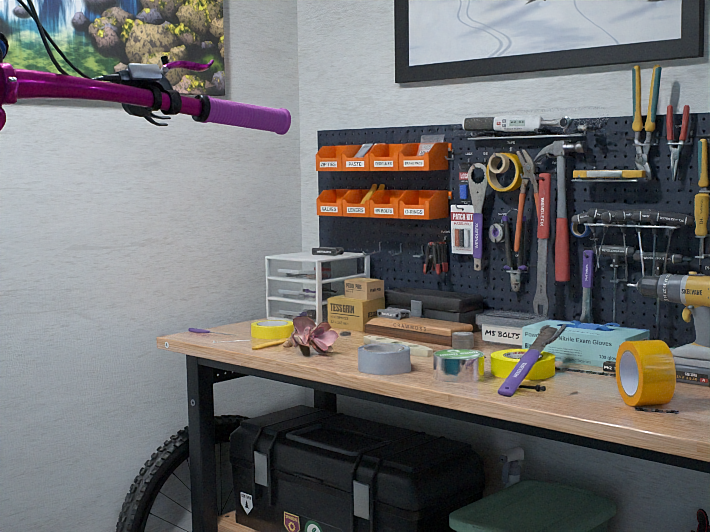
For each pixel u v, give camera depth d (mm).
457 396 1755
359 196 2658
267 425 2417
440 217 2444
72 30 2252
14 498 2253
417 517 2057
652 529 2194
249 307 2766
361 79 2684
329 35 2753
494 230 2355
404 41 2535
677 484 2142
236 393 2749
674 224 2003
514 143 2322
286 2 2800
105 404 2425
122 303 2444
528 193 2308
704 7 2005
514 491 2146
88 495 2404
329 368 1998
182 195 2564
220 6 2575
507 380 1775
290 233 2870
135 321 2477
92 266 2372
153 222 2500
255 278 2776
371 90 2662
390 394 1868
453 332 2213
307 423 2433
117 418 2454
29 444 2274
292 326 2372
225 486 2740
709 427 1518
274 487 2359
